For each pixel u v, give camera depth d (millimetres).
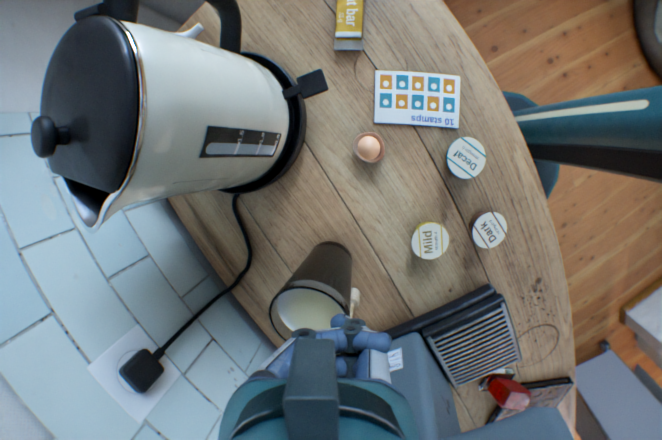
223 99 156
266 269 363
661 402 561
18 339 122
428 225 270
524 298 299
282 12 252
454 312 295
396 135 275
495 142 253
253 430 63
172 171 143
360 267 333
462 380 303
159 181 140
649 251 887
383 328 356
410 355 272
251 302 389
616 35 638
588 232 979
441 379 285
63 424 119
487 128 250
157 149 120
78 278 202
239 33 216
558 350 311
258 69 216
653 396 617
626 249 934
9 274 136
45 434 105
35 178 189
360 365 120
